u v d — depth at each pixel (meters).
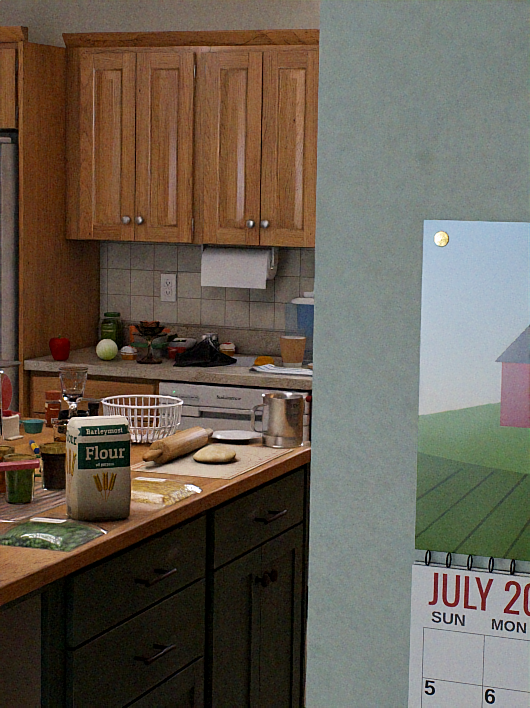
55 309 6.427
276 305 6.477
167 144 6.240
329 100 1.045
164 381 6.029
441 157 1.021
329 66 1.043
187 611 3.737
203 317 6.603
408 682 1.065
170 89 6.213
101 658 3.341
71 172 6.430
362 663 1.076
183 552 3.697
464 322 1.022
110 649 3.378
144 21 6.579
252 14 6.401
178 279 6.628
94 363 6.148
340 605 1.078
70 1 6.696
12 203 6.145
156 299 6.675
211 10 6.464
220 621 3.925
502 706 1.033
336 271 1.055
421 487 1.044
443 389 1.032
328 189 1.052
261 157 6.106
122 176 6.324
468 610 1.035
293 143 6.045
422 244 1.032
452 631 1.041
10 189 6.126
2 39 6.122
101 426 3.409
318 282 1.061
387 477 1.056
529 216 1.004
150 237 6.305
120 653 3.423
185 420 5.993
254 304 6.512
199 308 6.606
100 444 3.403
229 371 5.978
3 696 3.249
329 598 1.080
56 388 6.209
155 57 6.221
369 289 1.048
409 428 1.047
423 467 1.042
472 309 1.020
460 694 1.043
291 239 6.085
